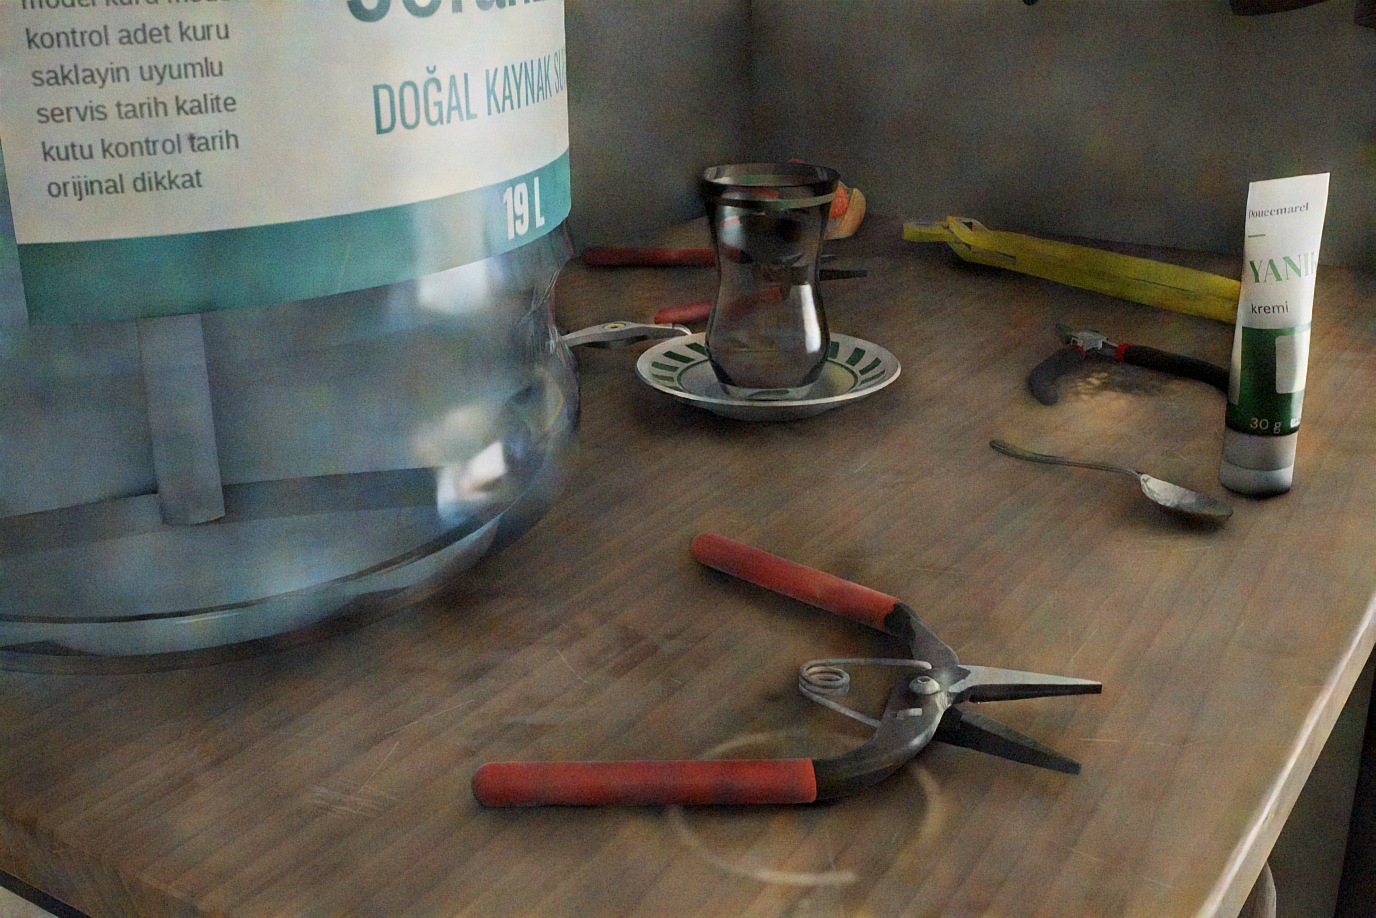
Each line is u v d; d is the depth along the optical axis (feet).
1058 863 1.149
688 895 1.119
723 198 2.021
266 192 1.253
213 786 1.261
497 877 1.142
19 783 1.266
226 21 1.198
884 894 1.117
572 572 1.651
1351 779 3.308
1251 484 1.831
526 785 1.204
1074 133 3.223
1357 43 2.877
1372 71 2.877
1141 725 1.337
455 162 1.370
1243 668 1.431
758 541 1.724
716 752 1.298
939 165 3.409
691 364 2.241
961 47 3.301
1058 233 3.307
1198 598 1.573
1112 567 1.647
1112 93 3.156
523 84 1.445
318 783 1.264
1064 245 2.901
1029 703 1.376
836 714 1.362
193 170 1.222
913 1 3.328
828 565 1.661
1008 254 2.858
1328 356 2.370
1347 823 3.341
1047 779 1.258
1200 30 3.025
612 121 3.174
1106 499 1.829
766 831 1.194
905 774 1.268
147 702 1.393
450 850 1.174
